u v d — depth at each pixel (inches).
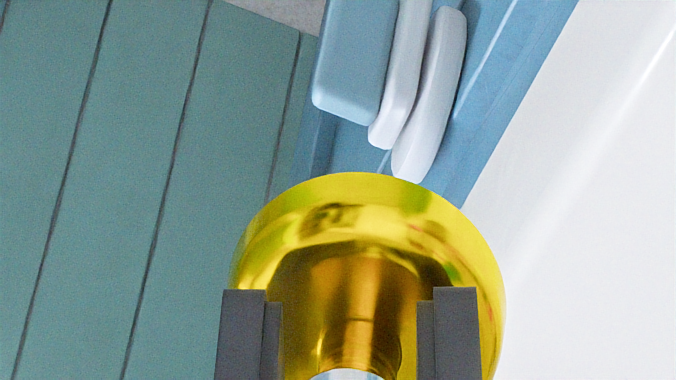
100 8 60.11
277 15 61.29
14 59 58.99
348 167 28.27
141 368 56.06
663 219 11.94
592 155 11.77
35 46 59.26
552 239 12.41
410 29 21.95
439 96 21.46
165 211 57.98
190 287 57.22
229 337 9.25
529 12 19.94
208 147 58.98
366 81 22.00
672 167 11.55
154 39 60.03
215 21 60.61
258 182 58.83
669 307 12.59
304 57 60.66
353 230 9.68
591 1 12.35
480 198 14.09
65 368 55.68
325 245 9.73
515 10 19.97
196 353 56.50
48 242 57.23
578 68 12.24
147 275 57.23
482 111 21.30
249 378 8.99
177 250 57.58
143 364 56.11
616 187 11.83
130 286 56.92
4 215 57.08
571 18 12.76
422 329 9.24
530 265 12.71
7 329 55.82
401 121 21.89
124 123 58.81
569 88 12.33
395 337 9.96
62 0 59.99
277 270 9.88
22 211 57.22
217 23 60.59
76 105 58.77
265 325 9.38
